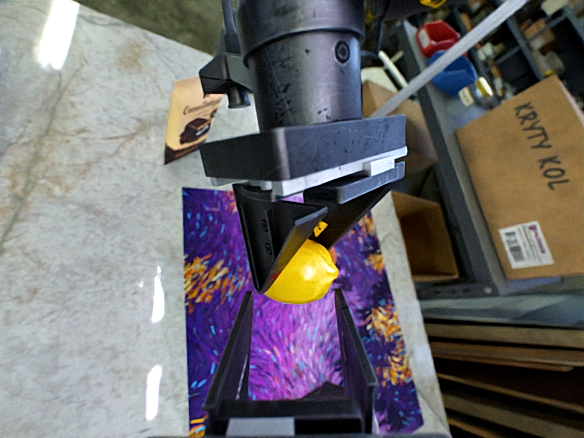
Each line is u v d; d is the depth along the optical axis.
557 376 0.900
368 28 3.201
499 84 2.383
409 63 0.806
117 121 0.377
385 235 0.627
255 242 0.156
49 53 0.357
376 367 0.482
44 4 0.375
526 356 0.834
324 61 0.098
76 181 0.326
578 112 0.567
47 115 0.332
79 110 0.354
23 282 0.271
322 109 0.104
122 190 0.351
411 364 0.533
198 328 0.345
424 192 2.609
